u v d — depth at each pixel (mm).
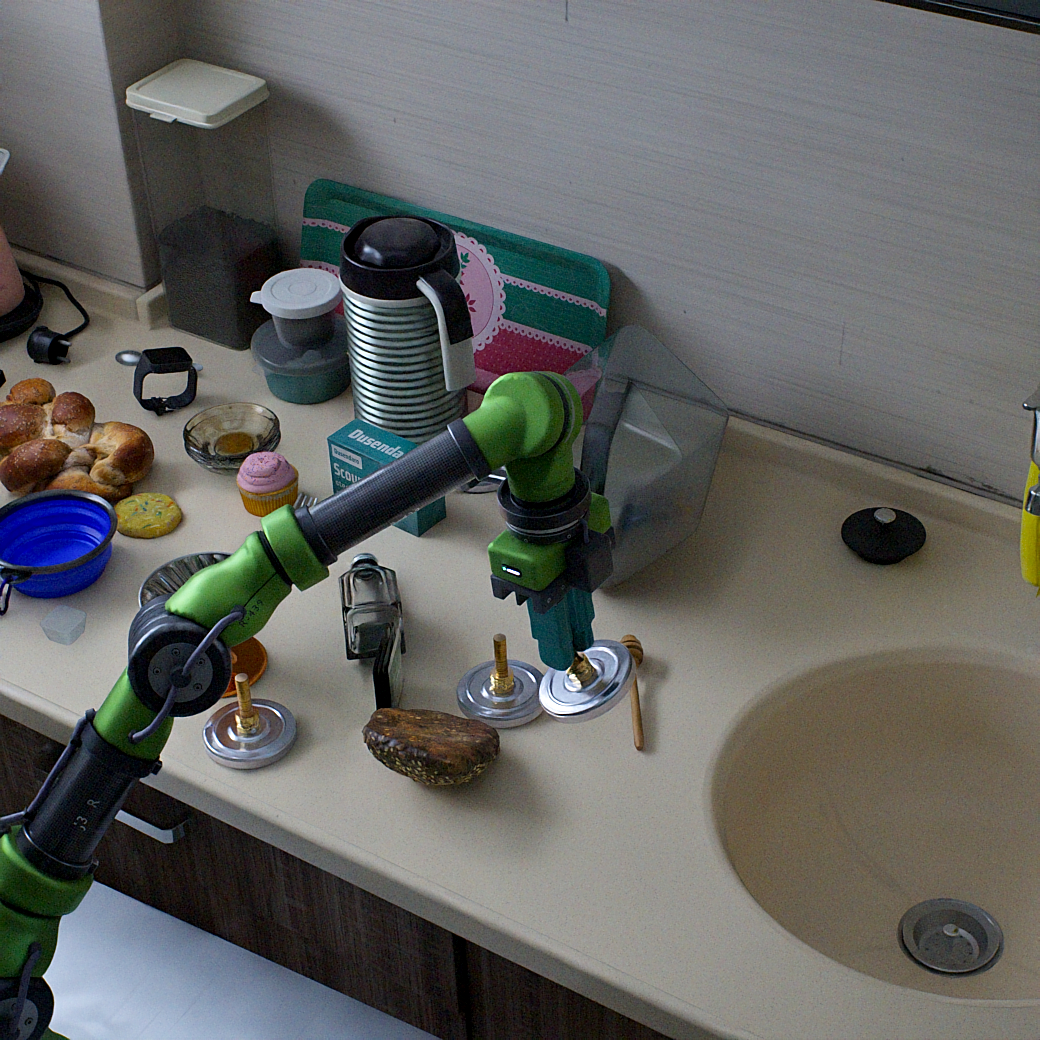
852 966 1868
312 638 2007
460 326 2109
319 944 2006
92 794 1574
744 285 2127
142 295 2462
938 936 1915
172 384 2371
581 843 1779
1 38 2384
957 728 2002
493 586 1625
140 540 2141
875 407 2113
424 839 1790
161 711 1544
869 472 2132
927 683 1981
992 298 1971
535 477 1570
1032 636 1969
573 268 2232
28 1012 1615
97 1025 1885
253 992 1908
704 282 2154
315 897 1947
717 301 2157
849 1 1895
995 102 1865
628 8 2033
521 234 2260
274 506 2156
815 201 2026
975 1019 1615
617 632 1997
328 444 2145
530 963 1706
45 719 1943
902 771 2015
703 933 1694
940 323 2017
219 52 2375
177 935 1967
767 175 2042
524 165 2208
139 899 2159
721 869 1749
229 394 2350
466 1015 1927
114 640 2016
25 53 2374
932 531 2103
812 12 1922
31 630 2033
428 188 2302
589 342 2248
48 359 2393
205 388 2362
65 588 2058
